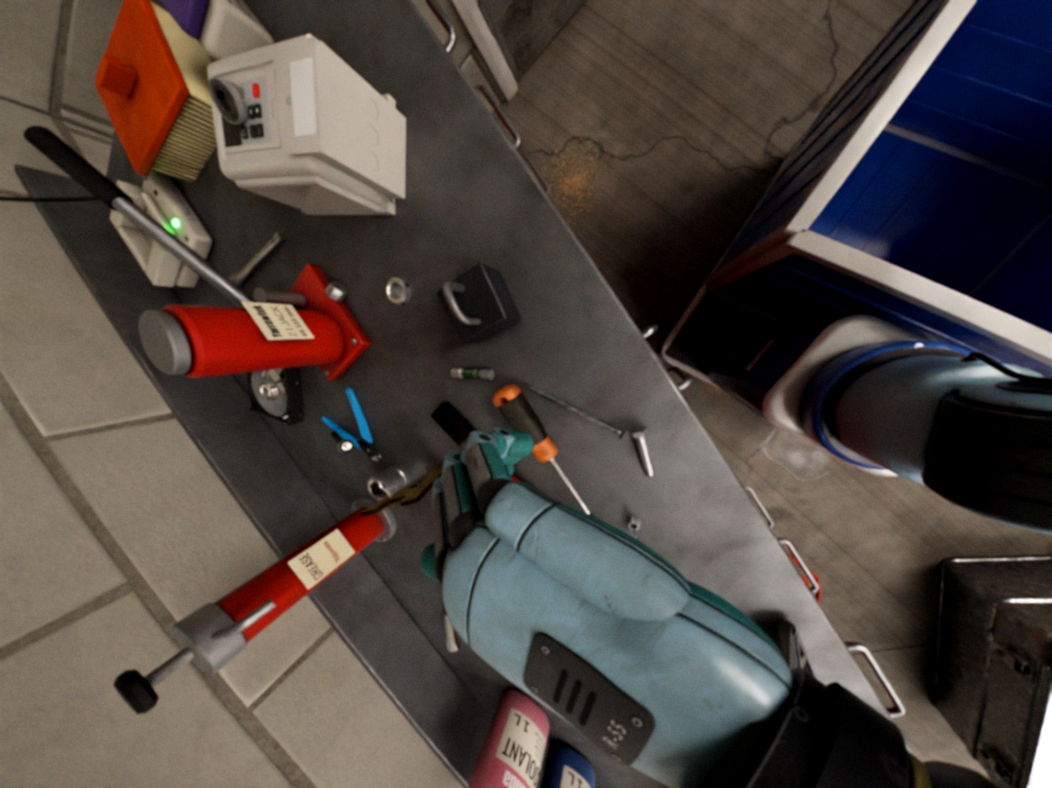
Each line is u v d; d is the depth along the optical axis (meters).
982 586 0.847
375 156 0.278
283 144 0.247
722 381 0.735
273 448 0.517
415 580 0.510
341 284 0.376
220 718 0.333
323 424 0.476
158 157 0.375
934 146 0.604
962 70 0.472
